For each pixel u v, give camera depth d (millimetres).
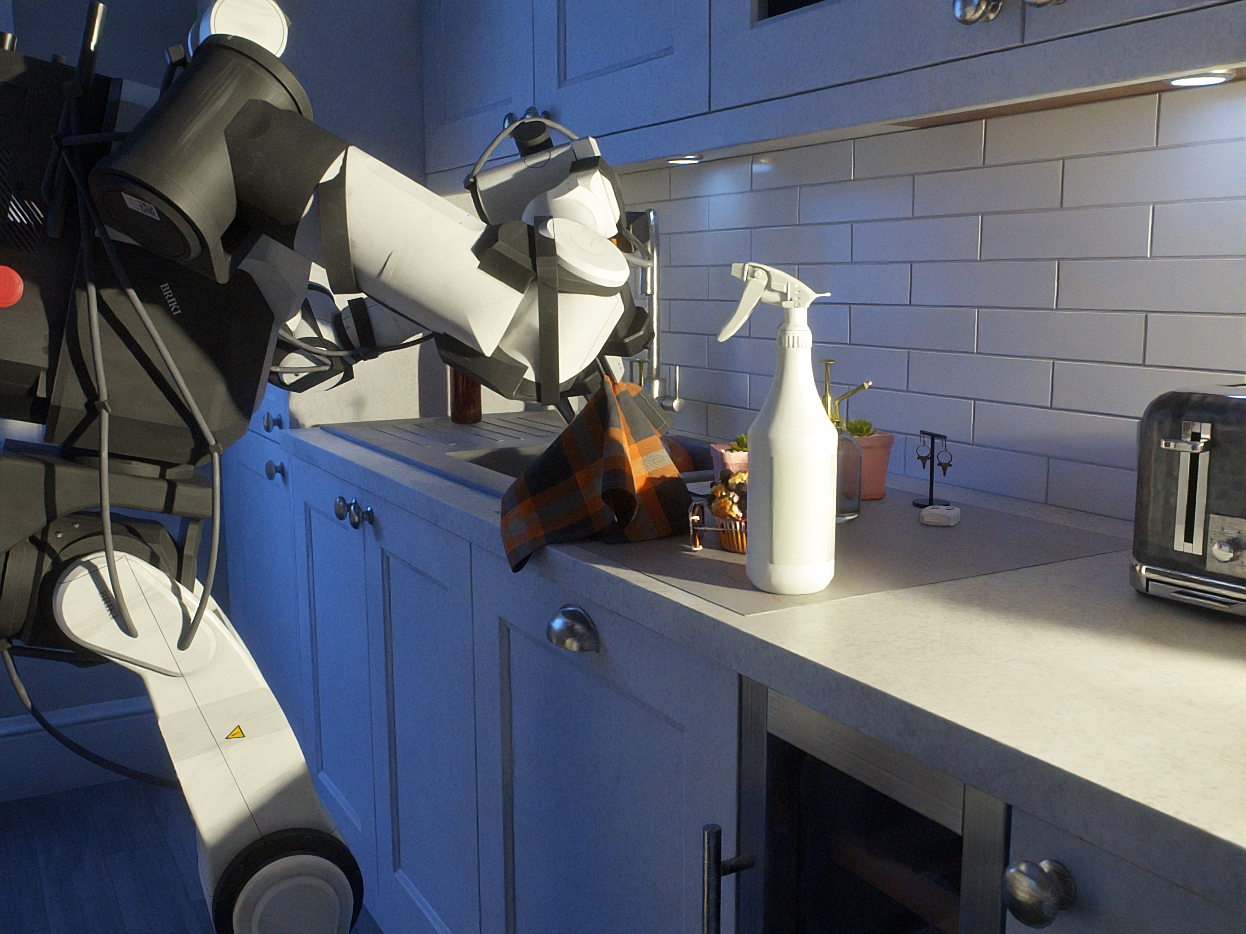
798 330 1066
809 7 1321
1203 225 1291
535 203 1059
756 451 1073
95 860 2481
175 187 808
